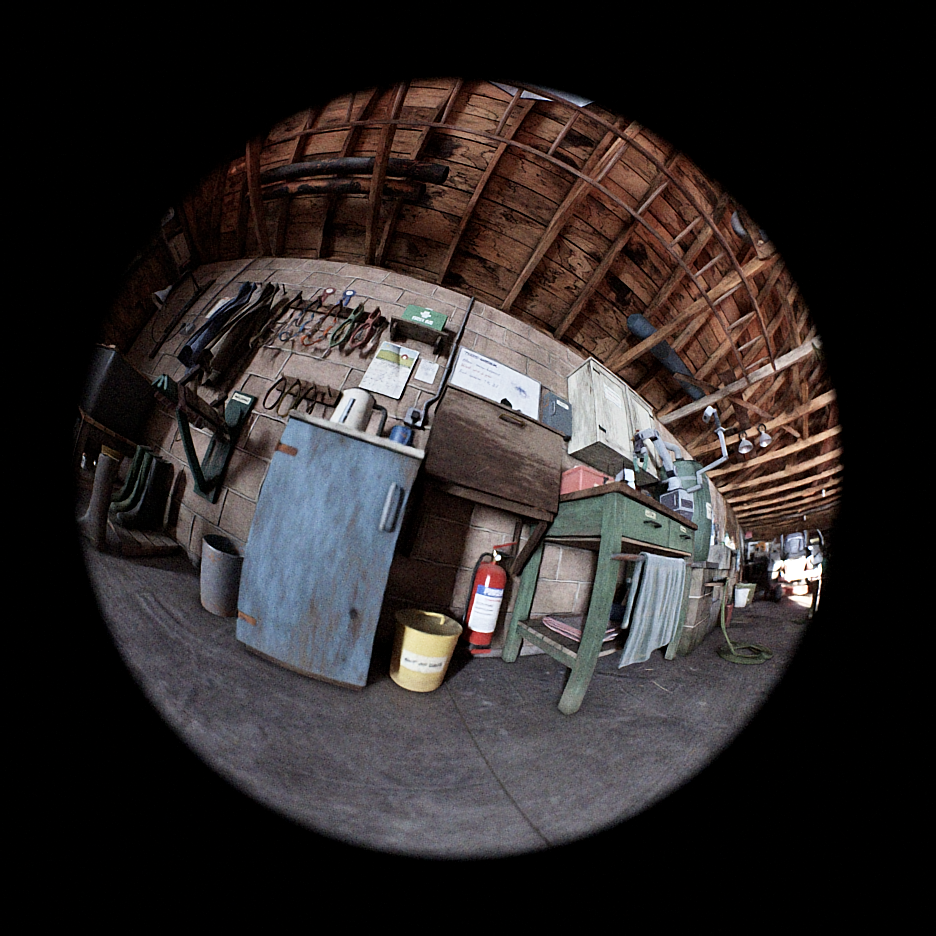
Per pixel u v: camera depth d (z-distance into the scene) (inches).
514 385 53.00
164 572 13.77
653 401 84.56
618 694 19.94
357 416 29.94
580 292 58.11
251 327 32.16
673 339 58.64
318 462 22.16
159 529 18.81
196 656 7.85
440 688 23.53
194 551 23.36
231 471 30.02
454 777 7.98
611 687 22.59
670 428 93.77
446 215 43.86
